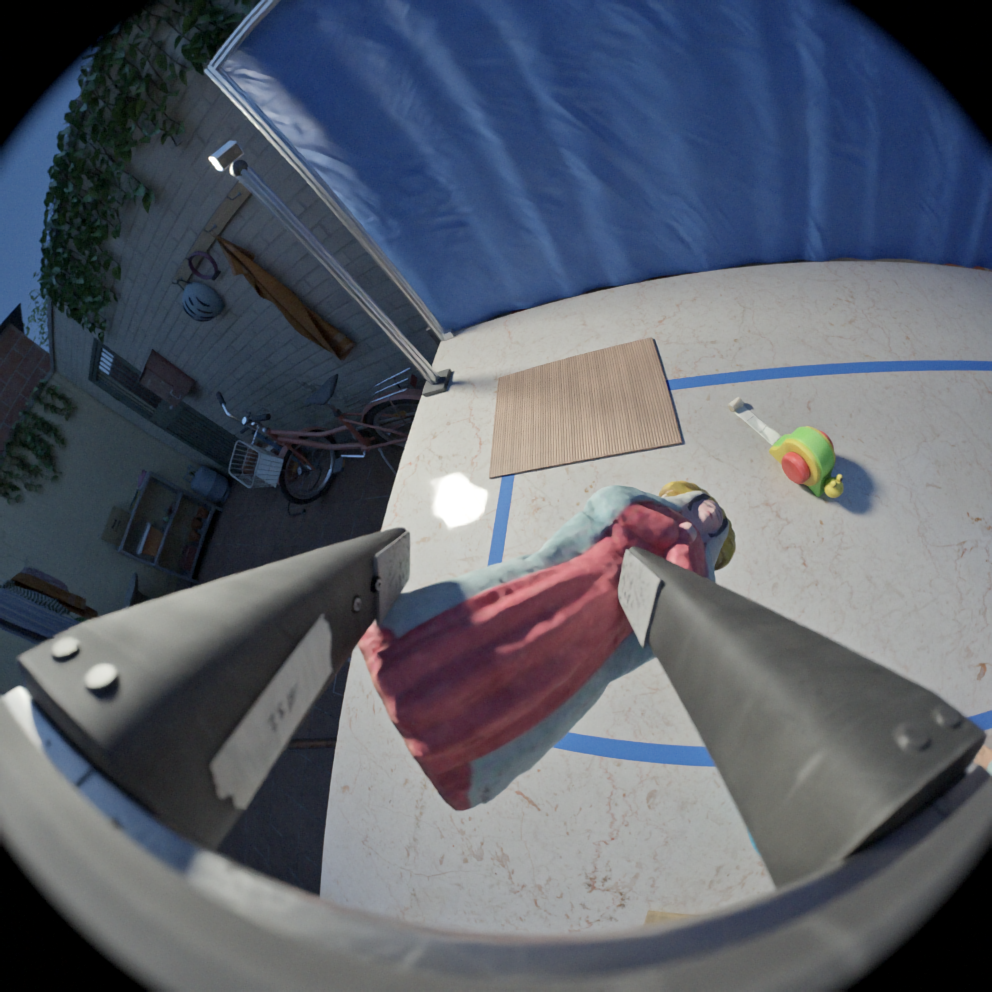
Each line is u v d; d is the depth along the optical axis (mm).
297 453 1851
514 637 89
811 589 292
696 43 191
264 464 1746
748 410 410
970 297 228
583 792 309
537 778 338
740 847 202
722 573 352
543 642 89
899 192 230
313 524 2162
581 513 141
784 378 401
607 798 295
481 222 561
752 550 344
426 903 290
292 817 1252
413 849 341
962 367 234
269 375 1801
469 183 489
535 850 291
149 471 2656
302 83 289
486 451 598
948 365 251
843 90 145
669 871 221
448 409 697
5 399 1215
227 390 1950
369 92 328
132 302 1189
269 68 245
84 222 650
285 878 1068
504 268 653
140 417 2357
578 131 375
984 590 157
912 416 277
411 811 373
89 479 2050
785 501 344
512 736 77
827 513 311
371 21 208
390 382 1801
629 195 465
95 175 478
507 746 78
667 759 290
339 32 217
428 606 95
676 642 67
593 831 280
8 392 1237
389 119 379
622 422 495
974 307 221
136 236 847
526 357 661
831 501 313
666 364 507
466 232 591
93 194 548
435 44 255
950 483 222
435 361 805
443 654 80
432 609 94
